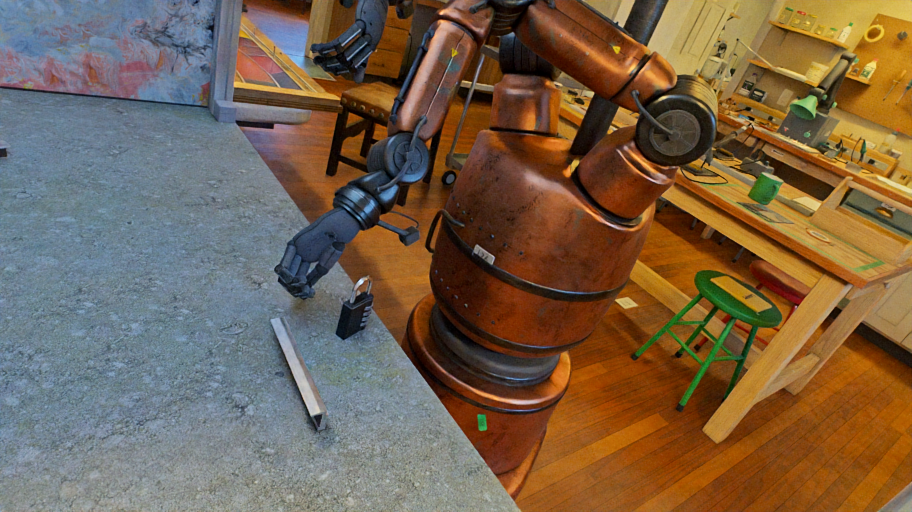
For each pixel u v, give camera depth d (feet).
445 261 3.299
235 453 1.617
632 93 2.467
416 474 1.755
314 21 15.400
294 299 2.321
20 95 3.123
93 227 2.311
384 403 1.974
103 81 3.390
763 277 7.307
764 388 5.906
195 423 1.661
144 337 1.886
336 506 1.574
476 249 3.037
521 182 2.834
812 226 6.132
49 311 1.853
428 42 2.327
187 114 3.636
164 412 1.660
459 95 17.887
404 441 1.854
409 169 2.228
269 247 2.597
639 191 2.667
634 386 6.784
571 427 5.771
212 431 1.656
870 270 5.276
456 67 2.343
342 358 2.105
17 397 1.553
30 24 3.034
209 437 1.635
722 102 13.060
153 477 1.479
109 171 2.728
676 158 2.532
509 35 3.188
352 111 8.678
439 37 2.312
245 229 2.665
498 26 2.520
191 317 2.039
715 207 6.146
